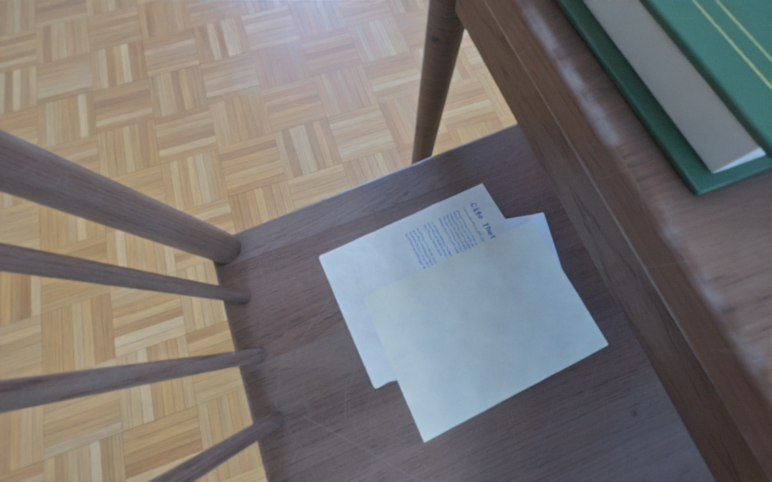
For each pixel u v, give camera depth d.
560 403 0.317
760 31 0.104
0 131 0.164
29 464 0.689
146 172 0.903
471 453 0.304
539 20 0.143
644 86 0.127
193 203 0.875
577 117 0.135
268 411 0.314
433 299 0.345
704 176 0.115
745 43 0.103
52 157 0.185
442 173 0.394
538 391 0.321
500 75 0.253
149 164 0.910
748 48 0.102
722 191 0.117
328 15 1.086
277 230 0.371
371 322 0.339
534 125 0.233
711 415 0.169
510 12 0.154
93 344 0.763
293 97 0.983
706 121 0.112
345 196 0.384
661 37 0.116
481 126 0.954
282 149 0.927
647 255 0.124
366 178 0.900
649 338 0.193
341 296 0.347
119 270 0.208
